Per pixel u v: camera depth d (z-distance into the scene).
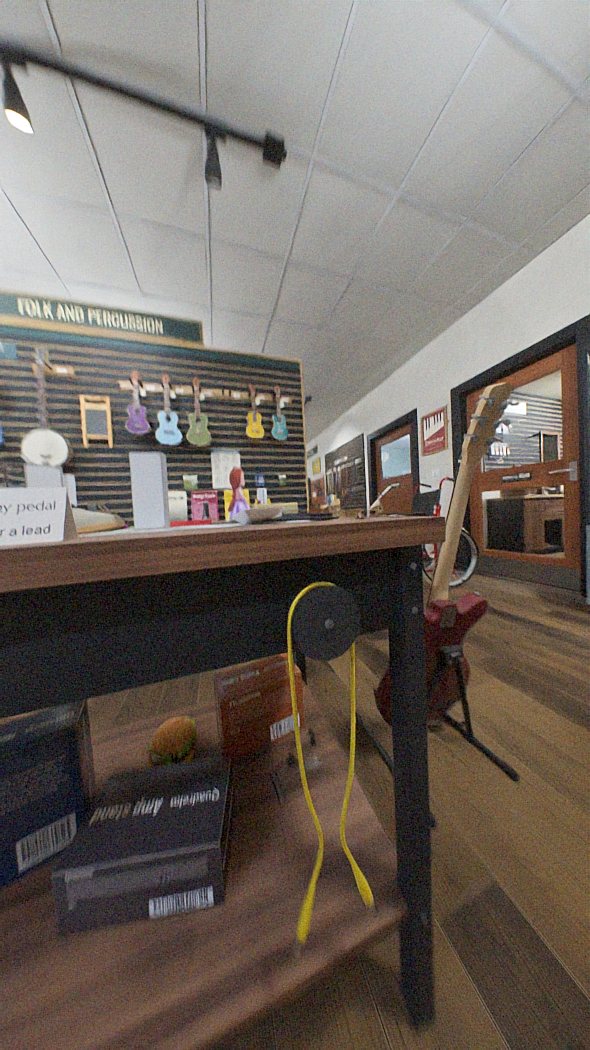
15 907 0.364
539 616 1.621
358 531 0.275
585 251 1.768
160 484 0.345
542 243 1.932
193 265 1.976
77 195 1.489
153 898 0.347
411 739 0.330
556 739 0.777
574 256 1.824
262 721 0.604
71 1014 0.279
